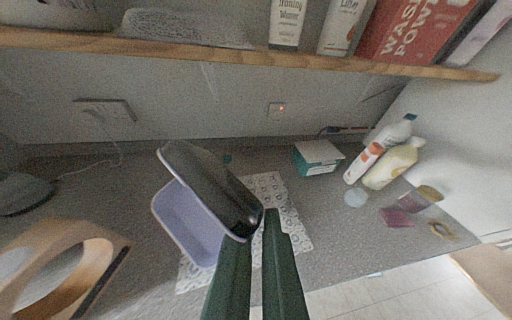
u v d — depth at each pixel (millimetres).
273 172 596
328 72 542
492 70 412
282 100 590
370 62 296
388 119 702
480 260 1211
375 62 299
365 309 923
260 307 890
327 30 299
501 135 405
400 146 467
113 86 450
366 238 423
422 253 404
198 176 76
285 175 592
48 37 192
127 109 486
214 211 72
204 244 136
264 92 552
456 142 489
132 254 346
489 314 955
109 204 435
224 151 679
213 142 660
